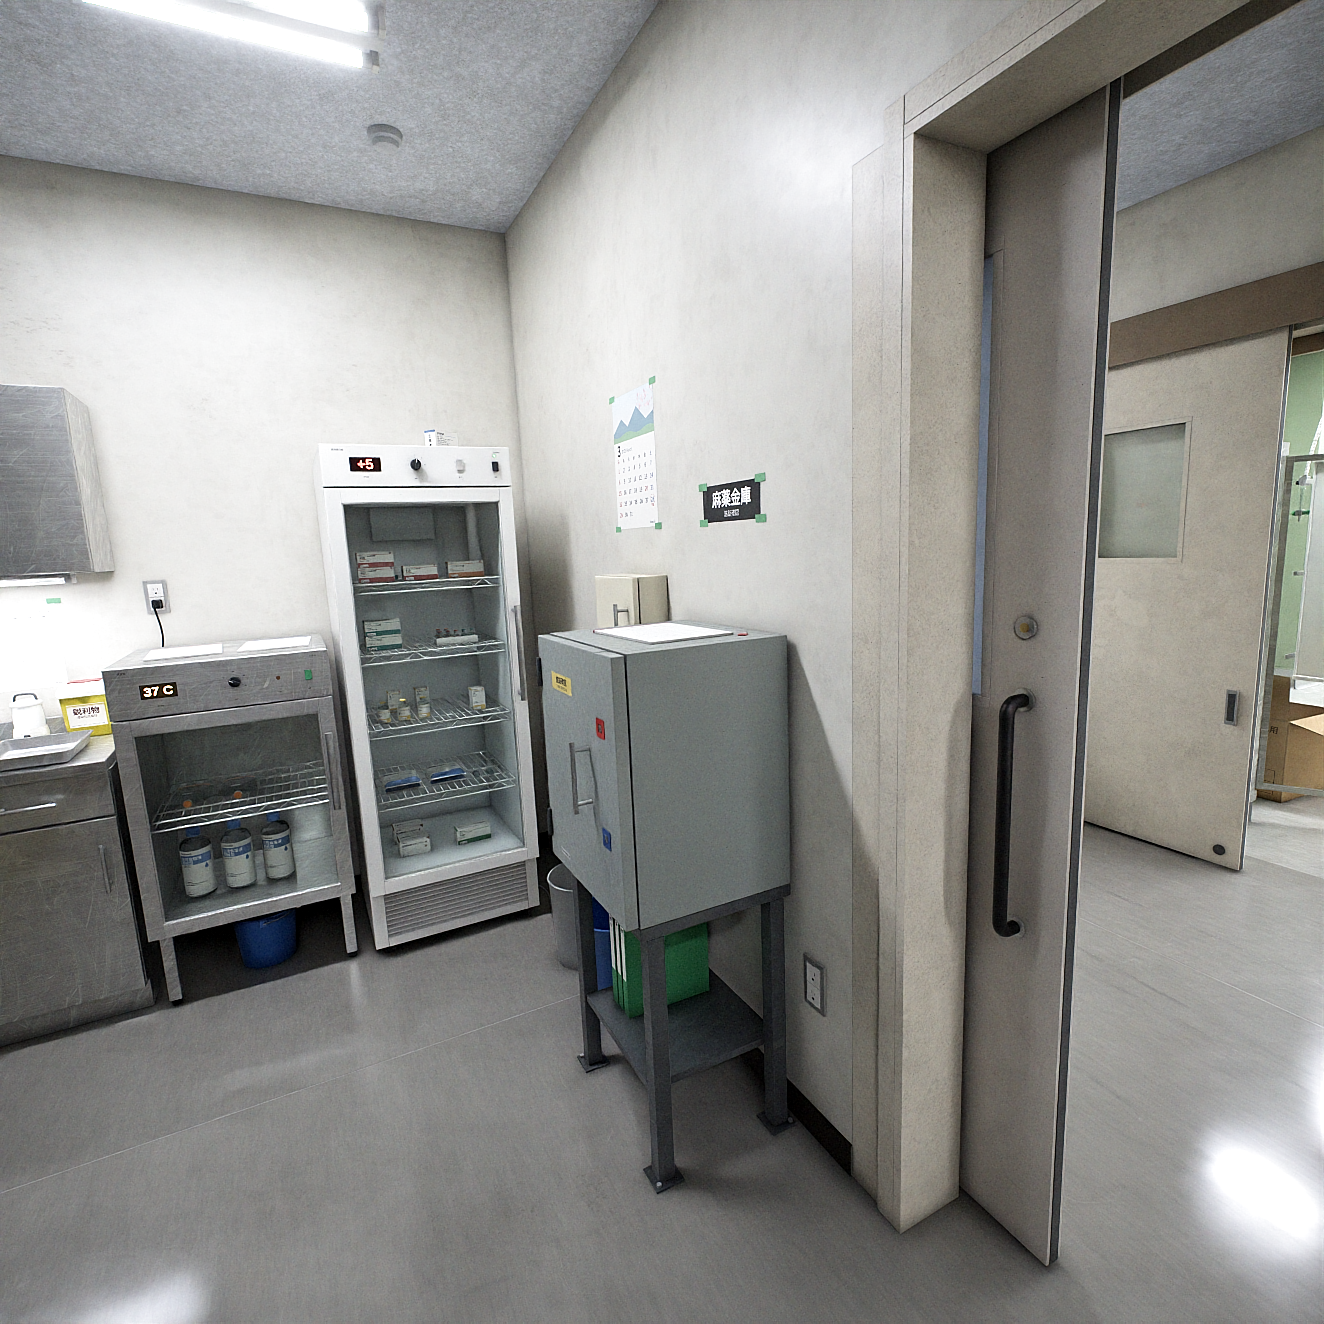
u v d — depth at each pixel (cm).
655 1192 156.9
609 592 215.0
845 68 124.5
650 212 189.7
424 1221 152.5
